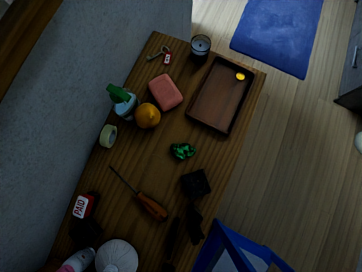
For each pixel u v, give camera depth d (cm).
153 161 49.1
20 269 36.4
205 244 109.2
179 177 48.6
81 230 42.3
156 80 49.8
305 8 152.4
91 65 36.3
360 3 141.6
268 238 122.7
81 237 42.0
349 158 131.8
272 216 125.1
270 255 107.0
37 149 30.5
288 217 124.9
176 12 67.9
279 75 141.6
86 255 41.1
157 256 45.3
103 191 47.7
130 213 47.0
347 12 153.4
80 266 37.3
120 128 50.4
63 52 28.0
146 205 44.4
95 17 31.2
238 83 52.1
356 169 130.5
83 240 41.9
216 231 110.5
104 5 31.9
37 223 37.0
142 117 43.9
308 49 145.5
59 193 41.9
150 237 46.1
